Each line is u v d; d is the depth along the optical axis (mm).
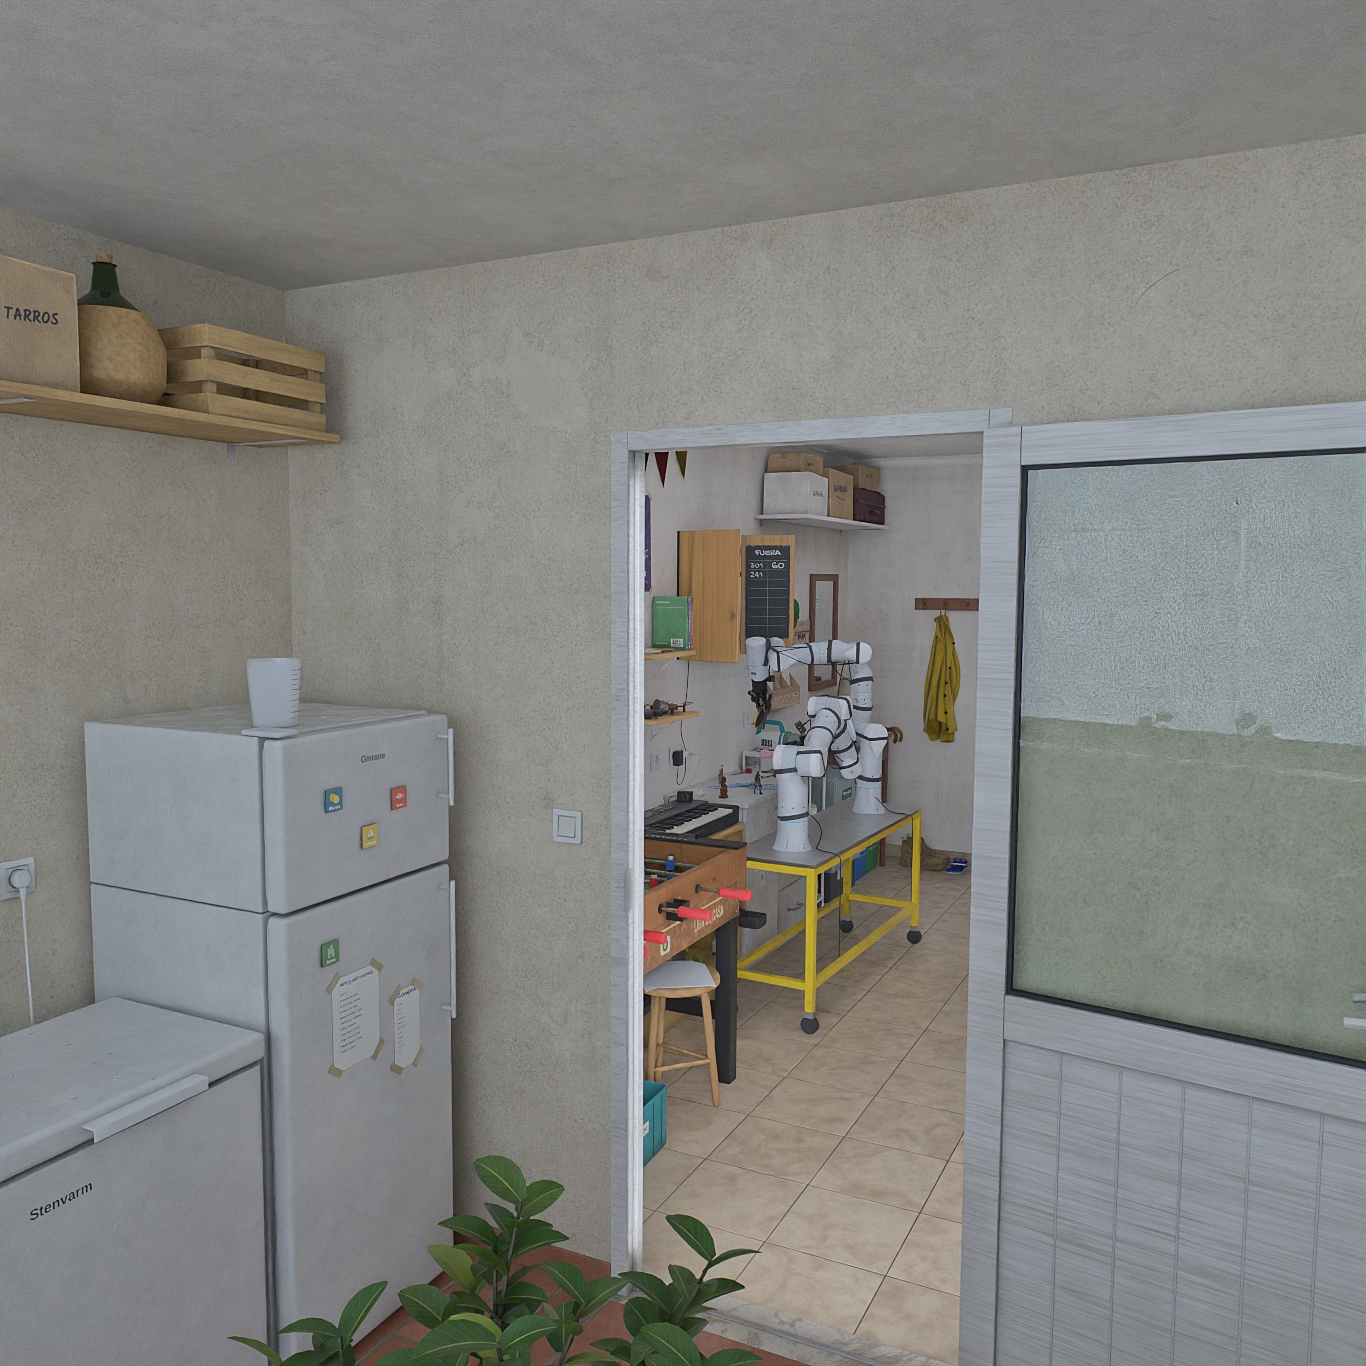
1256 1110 2078
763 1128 3773
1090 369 2237
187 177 2259
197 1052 2266
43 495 2550
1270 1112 2065
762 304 2529
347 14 1604
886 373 2417
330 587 3148
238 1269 2337
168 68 1777
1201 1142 2135
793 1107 3924
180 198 2384
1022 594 2257
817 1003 4893
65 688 2617
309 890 2438
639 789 2803
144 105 1916
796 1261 3035
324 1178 2515
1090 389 2240
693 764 5563
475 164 2181
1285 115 1934
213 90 1856
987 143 2064
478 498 2906
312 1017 2462
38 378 2265
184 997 2530
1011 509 2244
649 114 1943
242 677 3072
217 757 2430
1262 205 2086
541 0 1563
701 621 5247
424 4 1575
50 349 2282
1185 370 2162
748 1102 3960
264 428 2740
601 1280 1248
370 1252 2660
